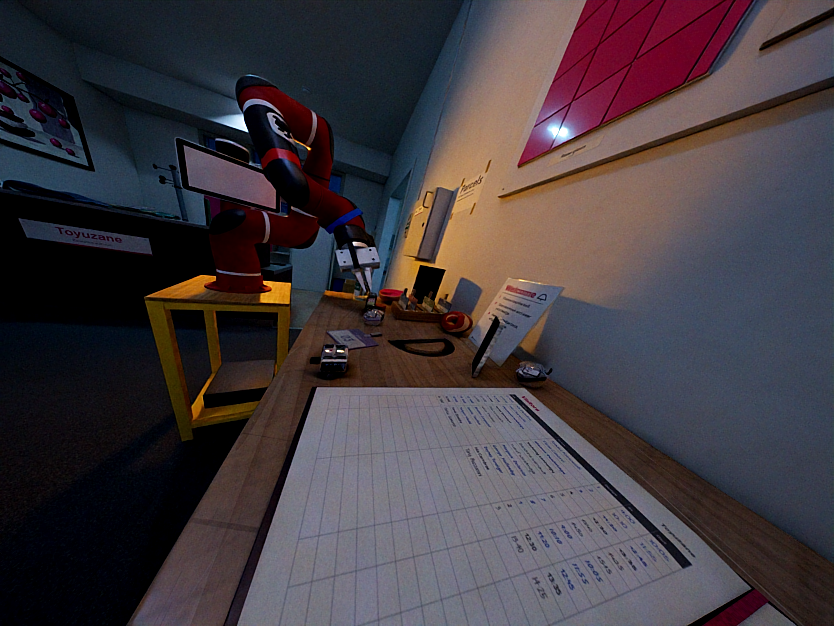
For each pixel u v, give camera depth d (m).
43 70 1.955
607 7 0.382
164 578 0.098
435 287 0.758
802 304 0.193
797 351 0.192
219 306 0.671
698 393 0.240
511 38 0.701
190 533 0.114
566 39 0.467
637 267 0.307
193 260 1.670
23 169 1.932
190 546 0.110
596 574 0.122
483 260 0.660
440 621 0.096
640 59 0.321
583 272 0.376
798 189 0.203
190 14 1.598
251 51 1.825
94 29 1.904
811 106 0.204
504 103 0.682
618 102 0.341
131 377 1.138
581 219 0.394
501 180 0.636
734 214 0.235
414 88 1.894
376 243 3.497
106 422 0.880
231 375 1.010
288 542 0.111
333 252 3.665
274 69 1.976
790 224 0.204
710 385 0.233
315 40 1.618
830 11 0.190
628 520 0.155
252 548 0.111
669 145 0.295
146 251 1.567
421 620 0.095
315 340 0.367
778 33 0.212
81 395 0.980
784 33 0.210
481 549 0.123
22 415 0.846
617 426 0.282
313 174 0.674
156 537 0.593
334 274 4.255
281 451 0.167
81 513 0.612
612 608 0.111
